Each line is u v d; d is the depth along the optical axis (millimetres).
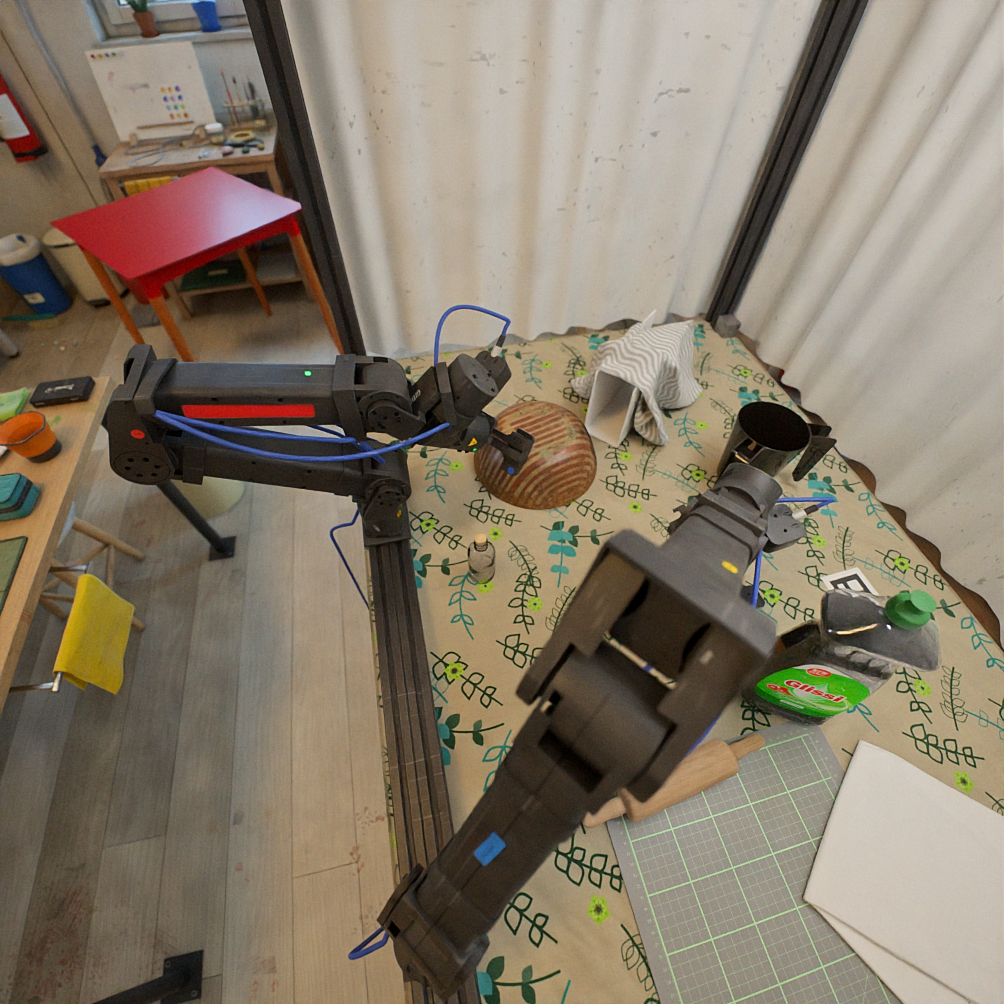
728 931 458
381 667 586
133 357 439
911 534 804
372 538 691
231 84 2251
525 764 264
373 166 731
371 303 903
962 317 617
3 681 709
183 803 1231
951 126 592
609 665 245
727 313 1050
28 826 1187
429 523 751
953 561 690
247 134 2163
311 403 474
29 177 2328
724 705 214
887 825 502
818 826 510
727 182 873
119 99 2042
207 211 1743
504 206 825
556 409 790
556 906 473
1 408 1046
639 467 824
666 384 822
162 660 1456
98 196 2472
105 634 900
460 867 303
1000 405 598
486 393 509
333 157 707
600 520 757
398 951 382
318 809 1230
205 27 2079
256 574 1638
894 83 638
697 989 432
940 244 641
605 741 230
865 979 433
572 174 804
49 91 2096
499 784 274
